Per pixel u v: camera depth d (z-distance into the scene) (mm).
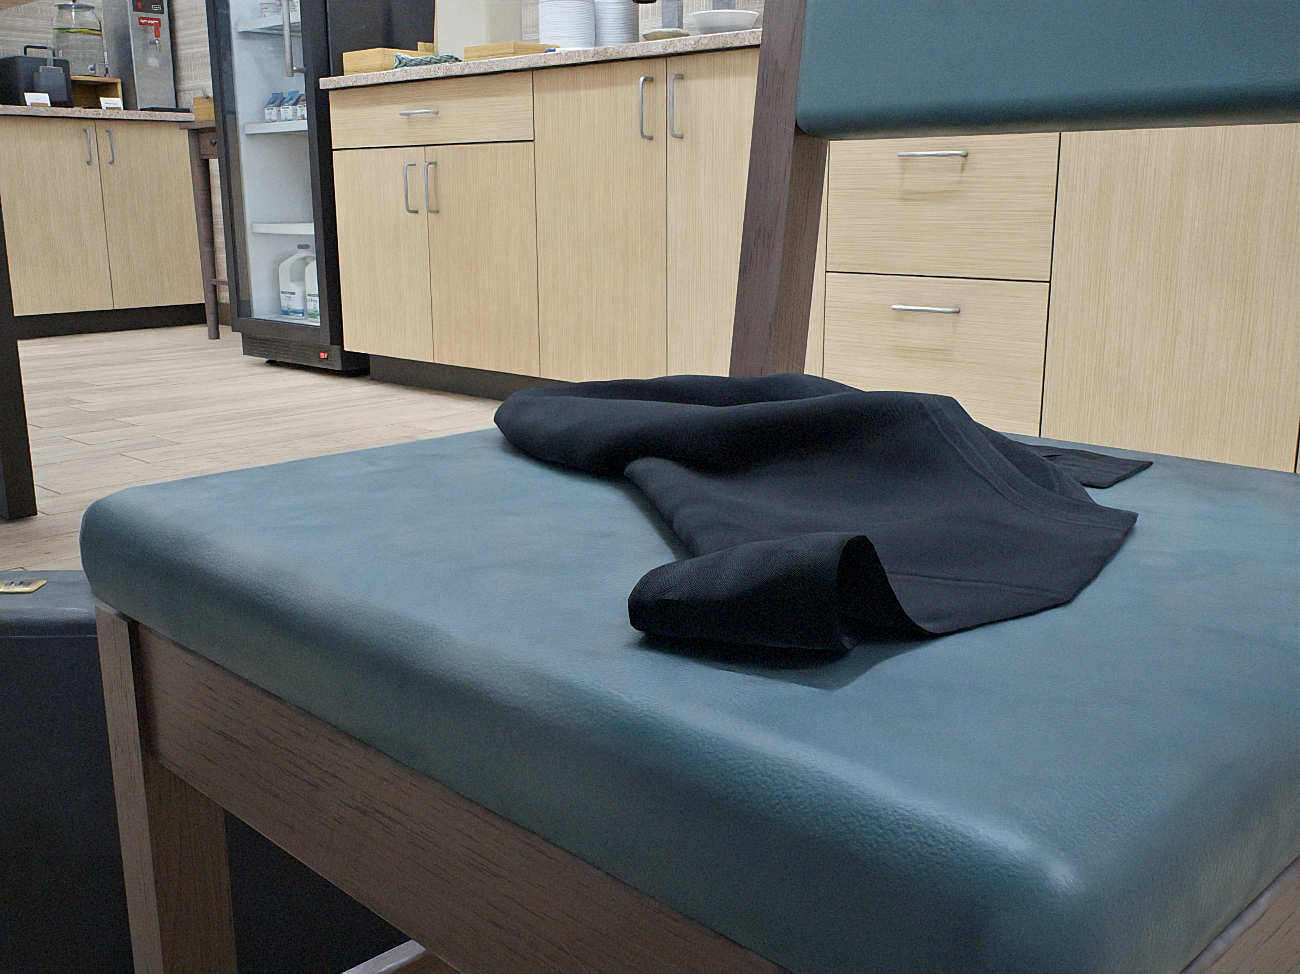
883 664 312
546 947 338
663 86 2884
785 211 737
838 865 244
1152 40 574
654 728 285
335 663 368
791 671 308
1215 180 2108
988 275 2417
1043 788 247
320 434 3120
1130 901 230
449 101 3399
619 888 312
